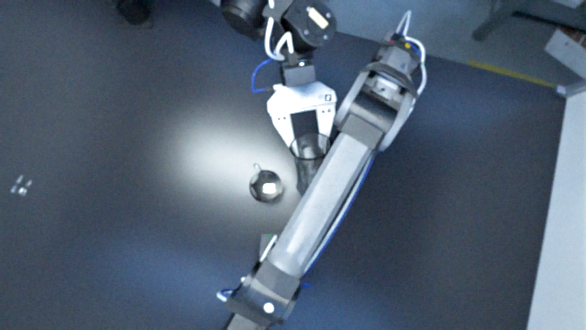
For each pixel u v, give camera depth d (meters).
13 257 0.740
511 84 0.786
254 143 0.770
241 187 0.758
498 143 0.769
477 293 0.730
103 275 0.735
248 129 0.774
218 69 0.791
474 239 0.744
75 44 0.799
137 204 0.754
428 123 0.775
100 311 0.726
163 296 0.730
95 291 0.731
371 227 0.747
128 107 0.780
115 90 0.785
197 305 0.728
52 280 0.734
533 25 1.718
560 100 0.781
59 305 0.727
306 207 0.425
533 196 0.755
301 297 0.730
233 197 0.755
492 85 0.786
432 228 0.747
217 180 0.760
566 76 1.685
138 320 0.724
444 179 0.760
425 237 0.744
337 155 0.428
